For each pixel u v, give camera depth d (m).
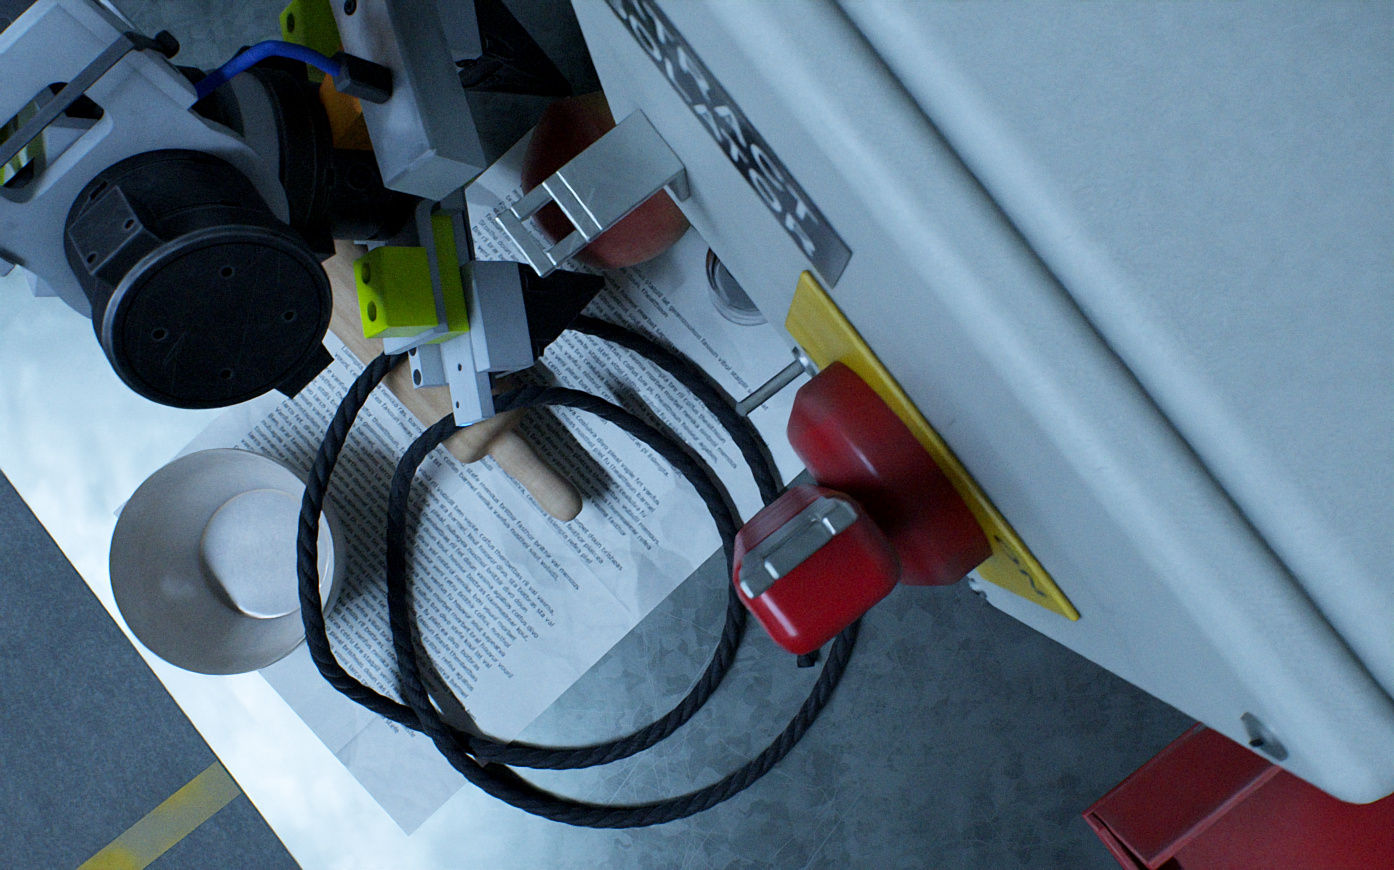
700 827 0.545
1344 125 0.132
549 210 0.491
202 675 0.549
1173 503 0.134
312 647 0.494
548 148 0.484
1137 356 0.134
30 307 0.556
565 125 0.482
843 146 0.137
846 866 0.544
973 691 0.546
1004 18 0.133
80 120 0.326
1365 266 0.131
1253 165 0.132
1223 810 0.297
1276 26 0.133
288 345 0.339
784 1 0.136
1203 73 0.132
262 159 0.351
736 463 0.550
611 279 0.554
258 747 0.548
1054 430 0.136
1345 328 0.131
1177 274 0.132
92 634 1.428
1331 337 0.131
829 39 0.136
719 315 0.553
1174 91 0.132
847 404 0.222
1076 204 0.132
